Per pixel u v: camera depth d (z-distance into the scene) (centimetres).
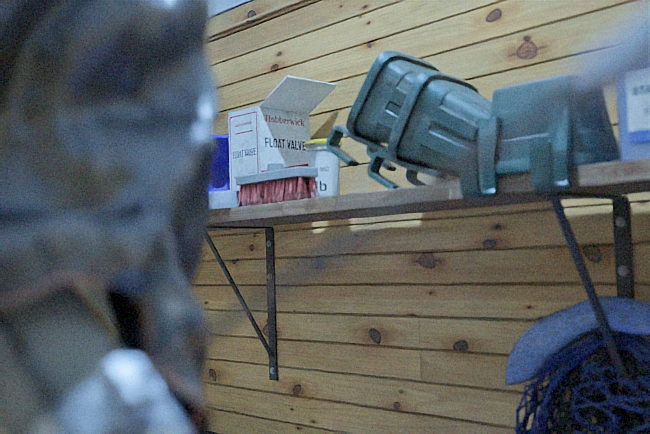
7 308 63.6
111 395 55.1
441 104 180.4
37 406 56.4
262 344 272.7
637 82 150.2
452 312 214.9
